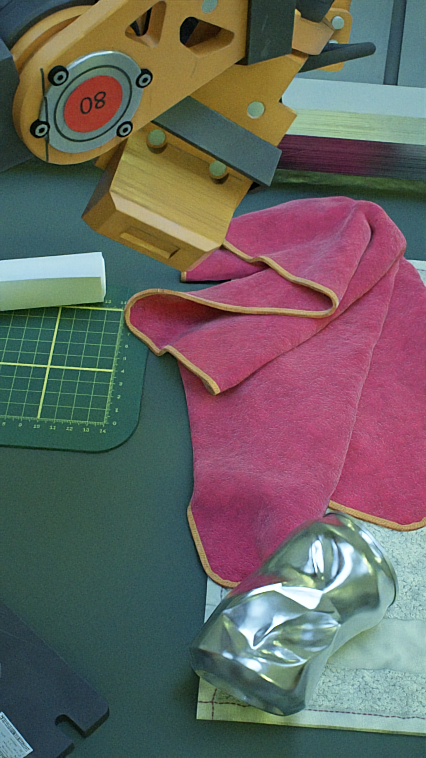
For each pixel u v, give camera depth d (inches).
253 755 24.24
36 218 33.37
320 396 28.70
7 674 24.77
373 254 31.03
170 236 16.76
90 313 31.16
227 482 27.35
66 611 26.13
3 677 24.72
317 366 29.46
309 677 23.06
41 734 23.99
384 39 62.15
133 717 24.68
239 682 22.69
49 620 25.98
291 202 32.66
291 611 23.40
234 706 24.71
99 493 27.99
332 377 29.12
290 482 27.10
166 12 14.44
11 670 24.83
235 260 31.85
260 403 28.73
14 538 27.20
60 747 23.83
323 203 32.08
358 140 32.30
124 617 26.08
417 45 61.93
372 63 60.86
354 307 30.95
